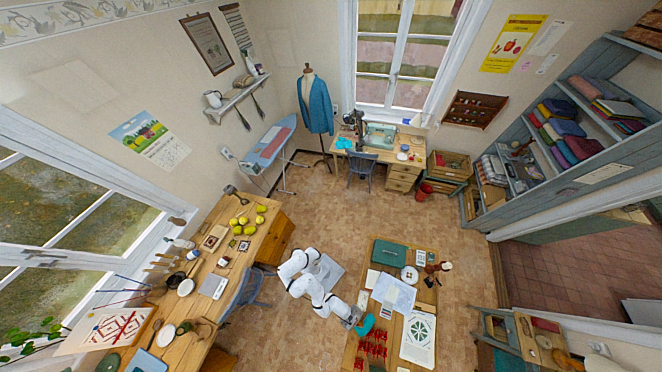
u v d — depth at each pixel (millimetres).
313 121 1861
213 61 1226
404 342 928
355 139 2030
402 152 1872
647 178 830
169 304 1100
